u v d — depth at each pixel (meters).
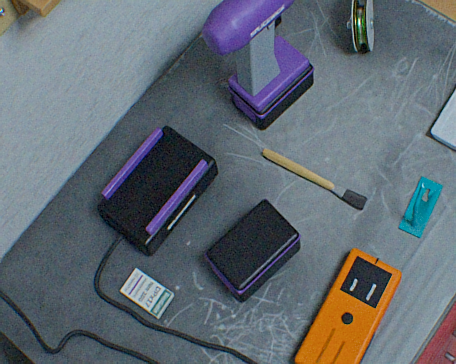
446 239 0.992
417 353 0.933
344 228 1.003
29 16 0.854
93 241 1.009
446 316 0.964
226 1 0.897
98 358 0.945
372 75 1.096
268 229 0.960
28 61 0.891
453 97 1.059
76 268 0.994
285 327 0.953
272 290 0.973
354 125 1.064
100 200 1.033
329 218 1.009
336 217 1.010
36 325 0.964
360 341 0.917
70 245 1.008
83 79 0.998
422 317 0.951
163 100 1.093
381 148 1.048
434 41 1.116
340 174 1.035
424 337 0.941
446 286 0.966
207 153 1.055
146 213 0.983
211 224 1.012
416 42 1.117
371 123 1.064
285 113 1.076
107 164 1.054
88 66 0.994
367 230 1.001
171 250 1.000
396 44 1.116
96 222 1.020
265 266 0.943
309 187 1.029
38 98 0.940
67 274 0.991
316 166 1.041
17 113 0.921
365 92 1.085
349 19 1.138
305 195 1.024
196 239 1.004
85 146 1.078
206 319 0.960
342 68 1.103
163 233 0.987
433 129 1.039
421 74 1.094
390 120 1.065
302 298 0.967
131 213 0.984
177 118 1.080
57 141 1.017
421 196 0.952
